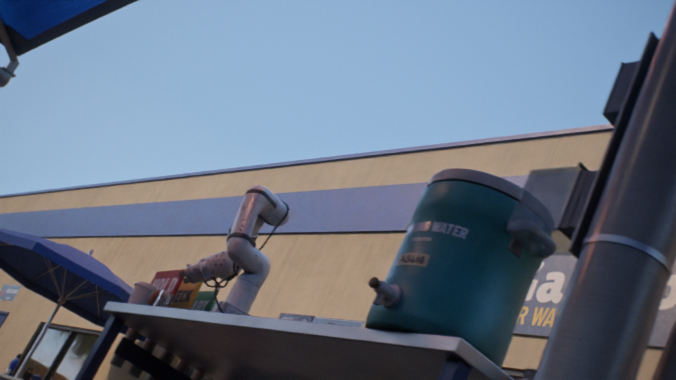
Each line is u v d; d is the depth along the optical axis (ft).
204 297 11.620
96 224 44.302
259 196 10.089
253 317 8.216
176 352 10.669
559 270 22.444
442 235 6.976
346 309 27.412
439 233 6.996
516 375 21.708
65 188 50.279
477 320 6.700
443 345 6.394
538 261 7.191
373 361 7.360
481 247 6.884
